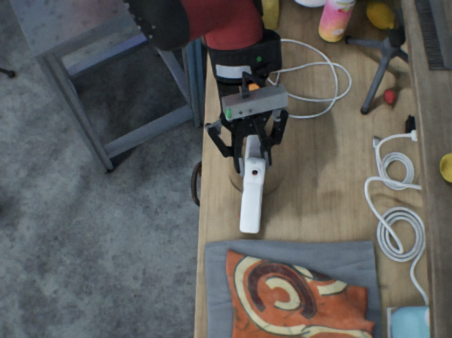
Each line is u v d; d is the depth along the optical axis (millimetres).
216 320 942
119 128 1938
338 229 1009
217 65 818
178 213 1839
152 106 1968
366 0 1179
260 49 809
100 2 1195
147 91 1987
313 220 1014
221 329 937
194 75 1590
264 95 787
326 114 1085
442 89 715
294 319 929
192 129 1940
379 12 1115
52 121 1944
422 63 728
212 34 783
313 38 1143
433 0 759
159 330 1711
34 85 1992
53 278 1759
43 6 1192
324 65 1122
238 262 973
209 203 1022
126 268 1775
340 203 1025
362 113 1082
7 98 1974
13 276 1758
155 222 1828
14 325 1705
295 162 1051
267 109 798
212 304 952
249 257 976
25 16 1183
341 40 1143
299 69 1118
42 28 1172
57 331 1703
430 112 703
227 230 1006
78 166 1889
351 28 1153
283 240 1001
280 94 786
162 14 667
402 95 1102
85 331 1705
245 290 956
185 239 1810
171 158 1903
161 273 1772
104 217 1831
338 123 1079
